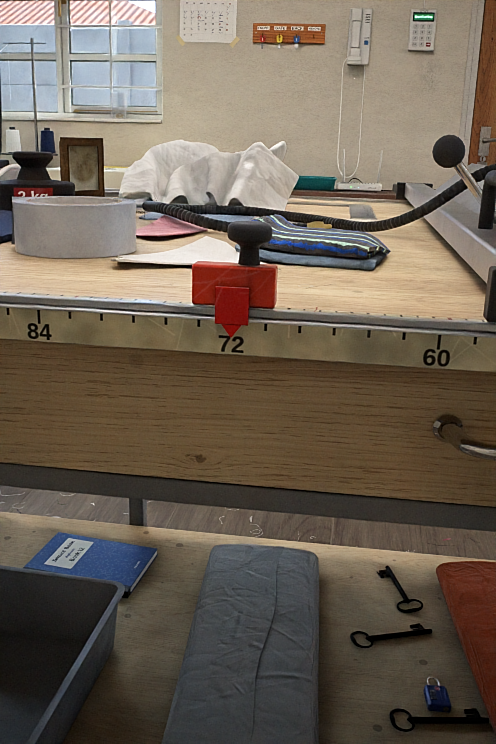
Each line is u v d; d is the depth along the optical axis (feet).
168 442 1.728
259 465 1.713
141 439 1.736
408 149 9.984
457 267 2.106
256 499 1.755
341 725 3.329
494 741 3.255
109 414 1.728
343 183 9.662
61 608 3.813
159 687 3.530
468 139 9.827
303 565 4.320
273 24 9.711
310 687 3.356
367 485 1.690
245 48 9.891
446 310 1.544
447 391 1.598
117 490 1.801
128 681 3.562
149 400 1.703
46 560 4.482
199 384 1.674
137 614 4.073
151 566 4.539
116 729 3.265
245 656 3.505
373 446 1.660
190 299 1.571
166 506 6.647
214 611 3.862
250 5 9.722
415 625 4.028
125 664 3.678
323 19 9.649
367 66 9.745
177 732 3.060
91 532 4.908
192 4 9.813
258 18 9.756
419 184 4.215
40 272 1.830
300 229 2.275
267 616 3.800
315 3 9.605
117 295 1.589
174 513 6.526
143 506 4.981
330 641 3.900
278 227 2.244
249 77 9.995
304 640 3.664
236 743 2.996
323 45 9.744
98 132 10.501
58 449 1.776
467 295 1.709
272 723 3.110
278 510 1.756
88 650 3.239
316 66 9.834
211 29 9.875
